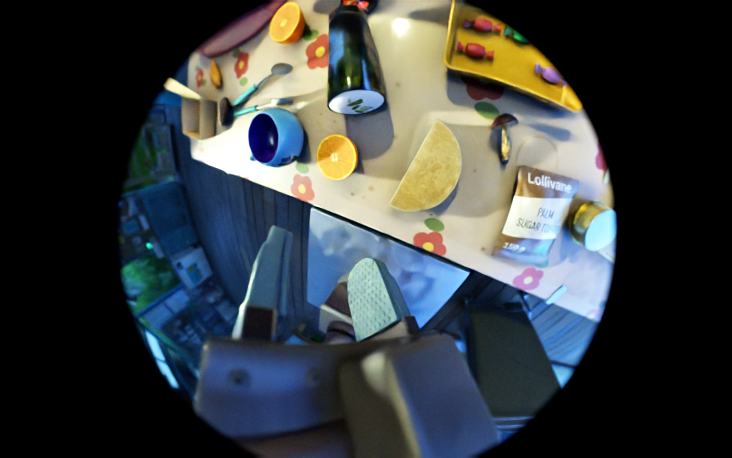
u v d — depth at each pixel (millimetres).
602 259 154
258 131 249
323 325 491
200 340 2782
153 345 2110
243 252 2152
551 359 1117
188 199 2368
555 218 158
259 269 50
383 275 97
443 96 173
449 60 141
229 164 368
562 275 200
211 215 2143
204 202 2078
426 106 187
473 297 1151
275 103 220
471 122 176
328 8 145
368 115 217
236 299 3641
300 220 1416
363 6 125
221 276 3323
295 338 2183
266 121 246
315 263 627
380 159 243
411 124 205
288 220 1484
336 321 439
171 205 2064
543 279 219
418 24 133
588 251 164
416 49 152
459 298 1205
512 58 113
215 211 2021
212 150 373
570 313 855
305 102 235
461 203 228
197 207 2291
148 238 1950
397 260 489
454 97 169
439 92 172
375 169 253
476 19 99
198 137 320
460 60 139
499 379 541
